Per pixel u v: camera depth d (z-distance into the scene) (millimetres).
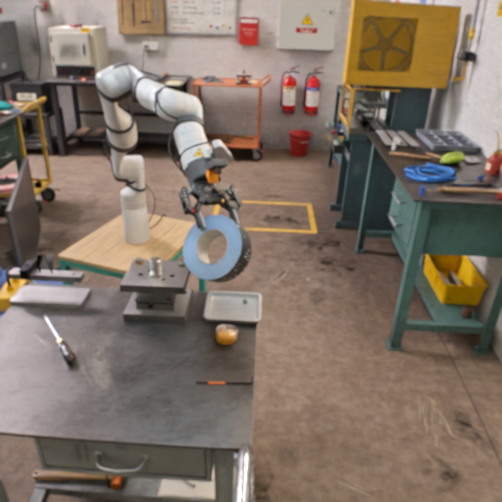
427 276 2805
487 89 2698
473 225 2205
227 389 1167
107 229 1927
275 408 2103
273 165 5168
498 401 2174
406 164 2504
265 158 5385
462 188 2134
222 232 1024
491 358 2443
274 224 3815
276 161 5298
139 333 1348
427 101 3374
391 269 3229
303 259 3314
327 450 1915
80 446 1112
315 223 3856
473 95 2885
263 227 3759
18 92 4963
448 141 2888
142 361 1246
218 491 1171
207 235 1060
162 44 5242
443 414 2100
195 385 1176
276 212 4032
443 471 1837
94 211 3930
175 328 1373
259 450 1905
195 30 5151
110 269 1668
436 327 2421
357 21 2984
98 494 1543
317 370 2326
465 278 2759
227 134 5510
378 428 2022
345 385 2242
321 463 1860
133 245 1812
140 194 1738
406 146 2817
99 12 5109
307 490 1754
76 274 1440
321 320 2689
